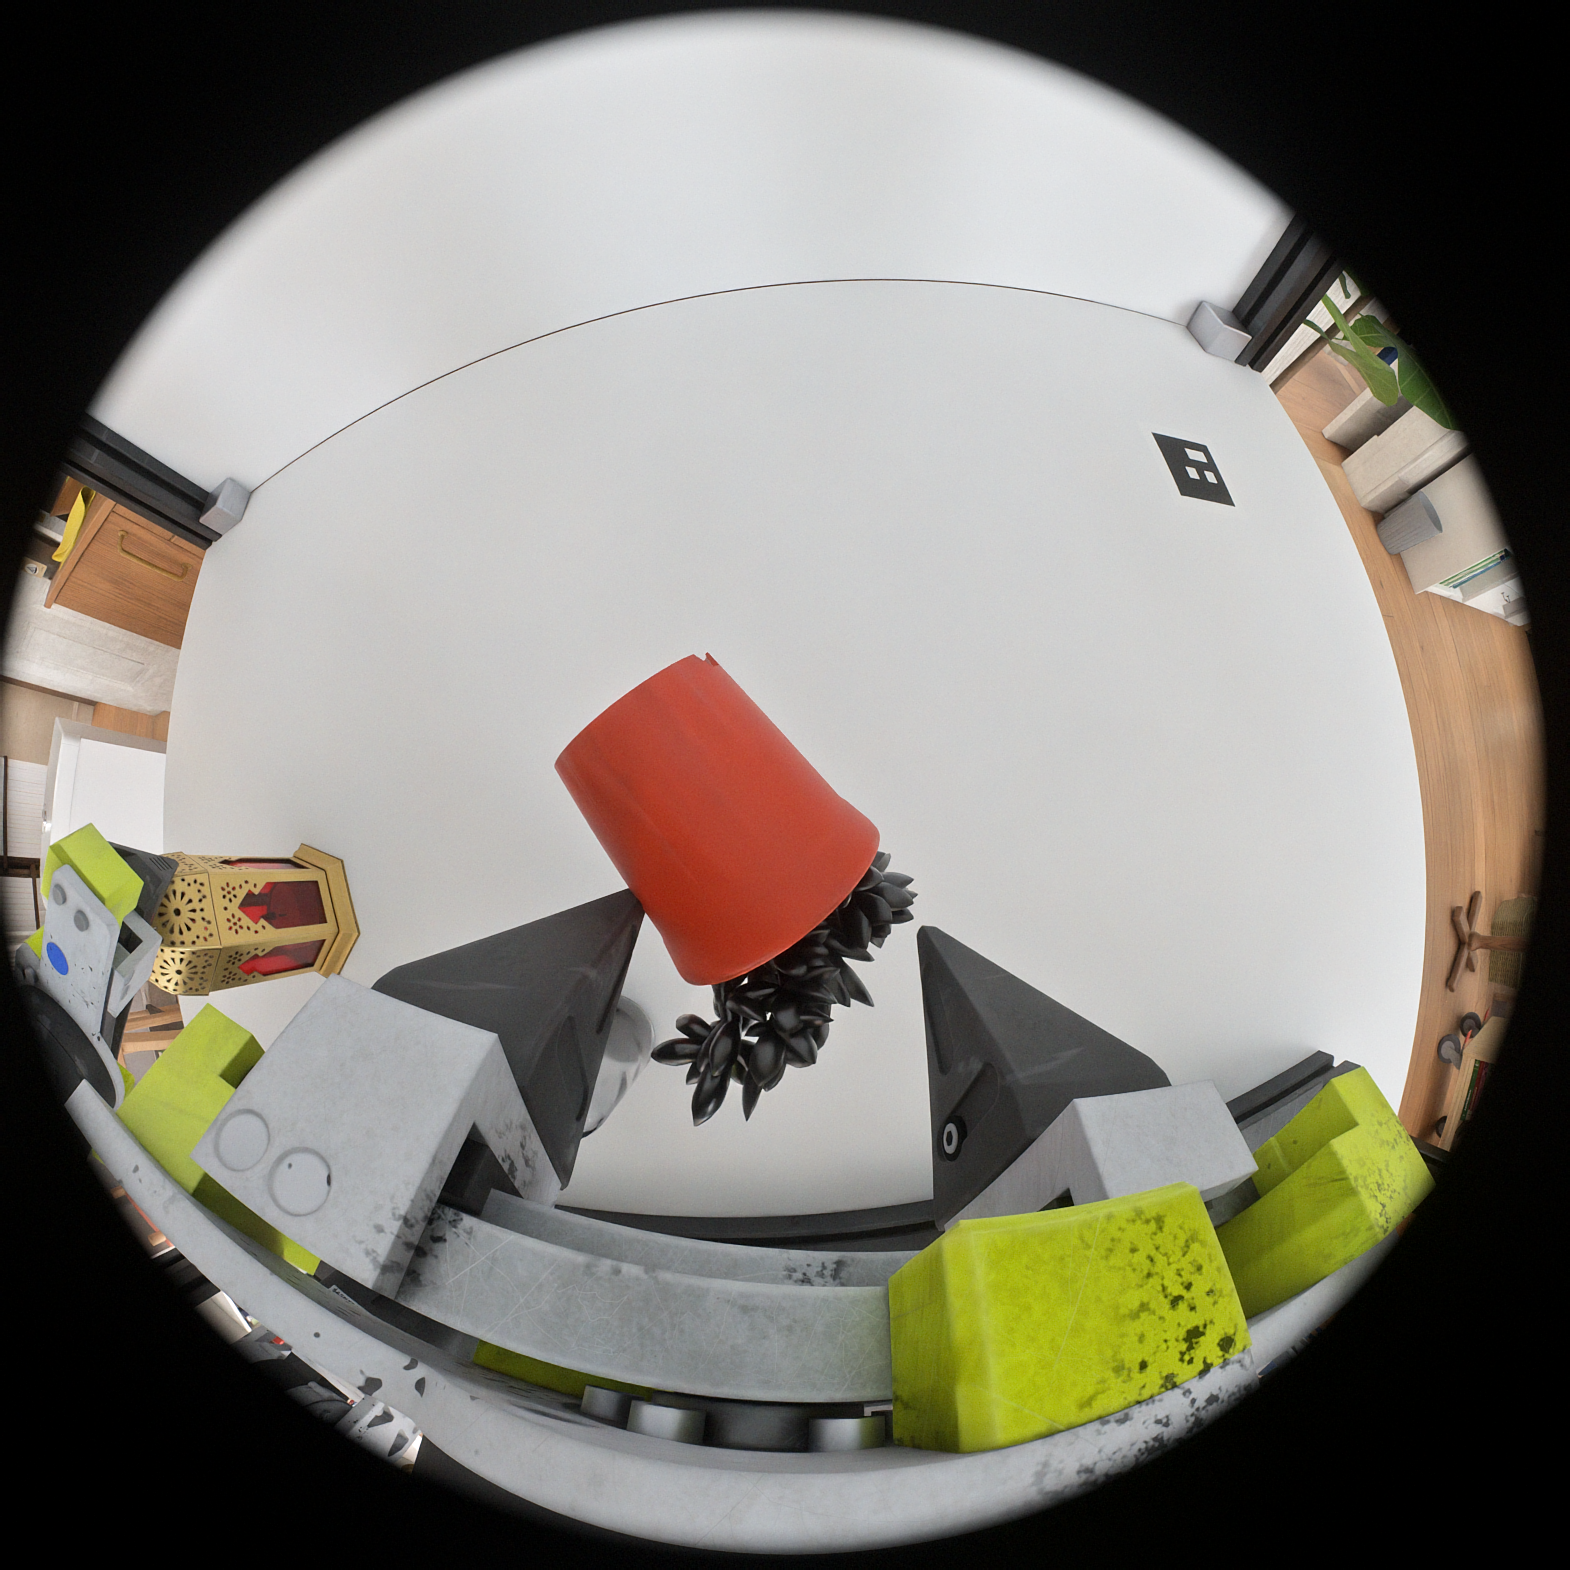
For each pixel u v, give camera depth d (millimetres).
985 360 239
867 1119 199
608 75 83
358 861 232
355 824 235
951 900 208
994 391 235
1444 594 839
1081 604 217
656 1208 199
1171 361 232
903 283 253
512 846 225
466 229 161
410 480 262
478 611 242
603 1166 204
